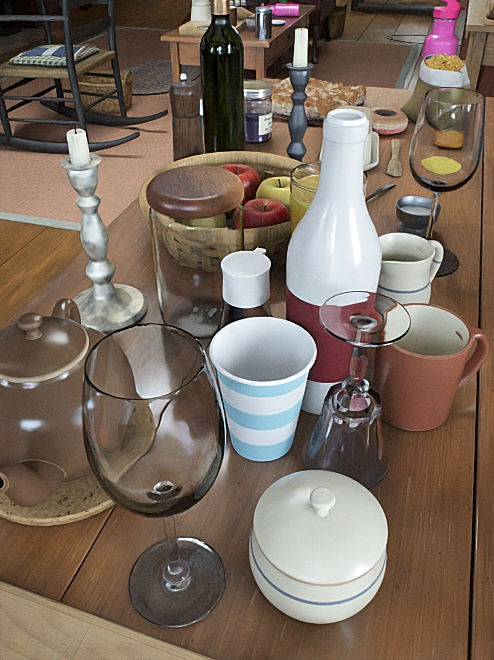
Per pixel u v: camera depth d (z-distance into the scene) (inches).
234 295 22.19
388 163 43.53
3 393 18.38
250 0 173.05
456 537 19.42
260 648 16.72
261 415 20.07
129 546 19.27
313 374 22.41
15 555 19.03
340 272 19.53
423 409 22.15
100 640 16.05
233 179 24.59
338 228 19.19
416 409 22.18
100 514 20.23
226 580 18.33
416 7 248.64
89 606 17.71
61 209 103.73
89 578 18.41
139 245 34.45
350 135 17.70
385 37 205.42
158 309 29.50
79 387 18.76
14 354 18.58
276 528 15.99
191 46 128.06
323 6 172.86
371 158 43.42
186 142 38.21
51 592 18.05
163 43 199.87
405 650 16.63
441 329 23.27
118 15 240.06
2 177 114.72
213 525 19.86
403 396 22.01
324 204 19.16
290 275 20.76
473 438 22.75
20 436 18.15
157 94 155.16
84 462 19.36
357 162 18.38
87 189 25.18
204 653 16.62
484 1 101.63
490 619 17.28
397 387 21.94
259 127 45.87
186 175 24.94
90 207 25.69
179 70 131.64
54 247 93.92
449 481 21.18
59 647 15.91
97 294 28.42
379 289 26.74
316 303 20.41
